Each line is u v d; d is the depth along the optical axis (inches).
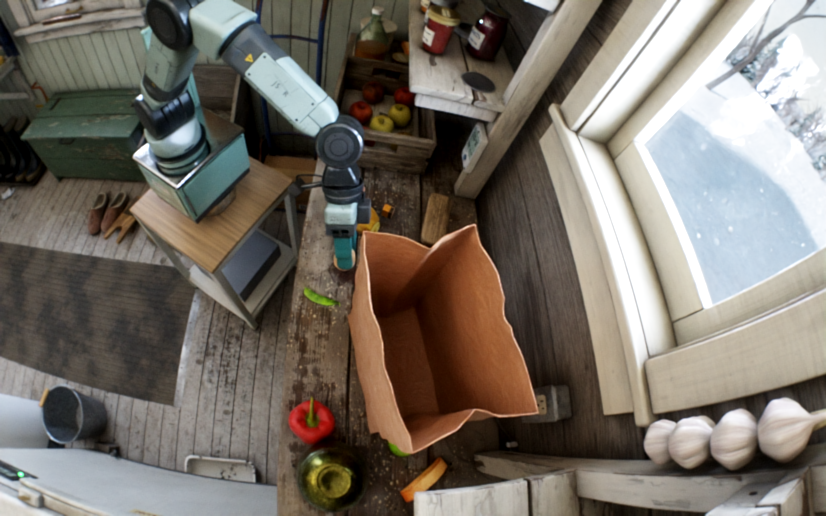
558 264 23.23
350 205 20.61
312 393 23.75
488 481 23.53
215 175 31.49
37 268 45.30
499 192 34.07
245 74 14.99
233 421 47.68
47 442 30.76
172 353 49.38
